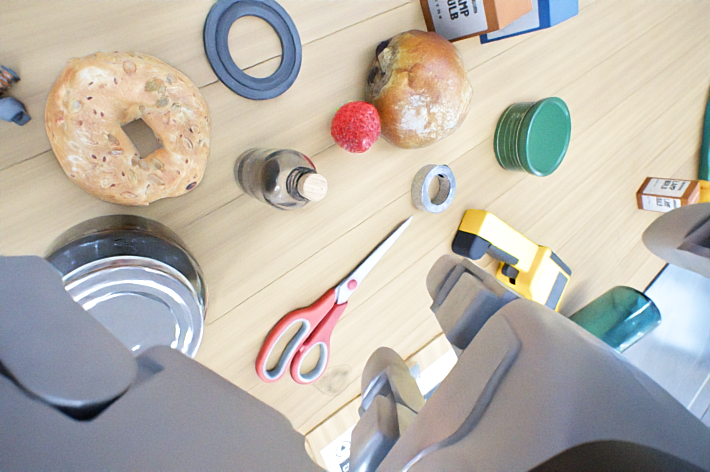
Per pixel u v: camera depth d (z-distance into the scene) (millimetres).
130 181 216
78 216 228
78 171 201
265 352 313
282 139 287
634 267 756
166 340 186
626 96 563
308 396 365
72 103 191
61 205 222
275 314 322
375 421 122
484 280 121
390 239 363
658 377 4356
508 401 53
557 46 443
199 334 194
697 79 693
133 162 221
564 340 59
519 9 287
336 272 346
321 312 335
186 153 229
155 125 220
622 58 530
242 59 257
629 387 51
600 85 516
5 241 213
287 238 310
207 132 233
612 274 703
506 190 457
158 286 178
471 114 392
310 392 365
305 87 286
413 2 320
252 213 288
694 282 4190
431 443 63
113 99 201
